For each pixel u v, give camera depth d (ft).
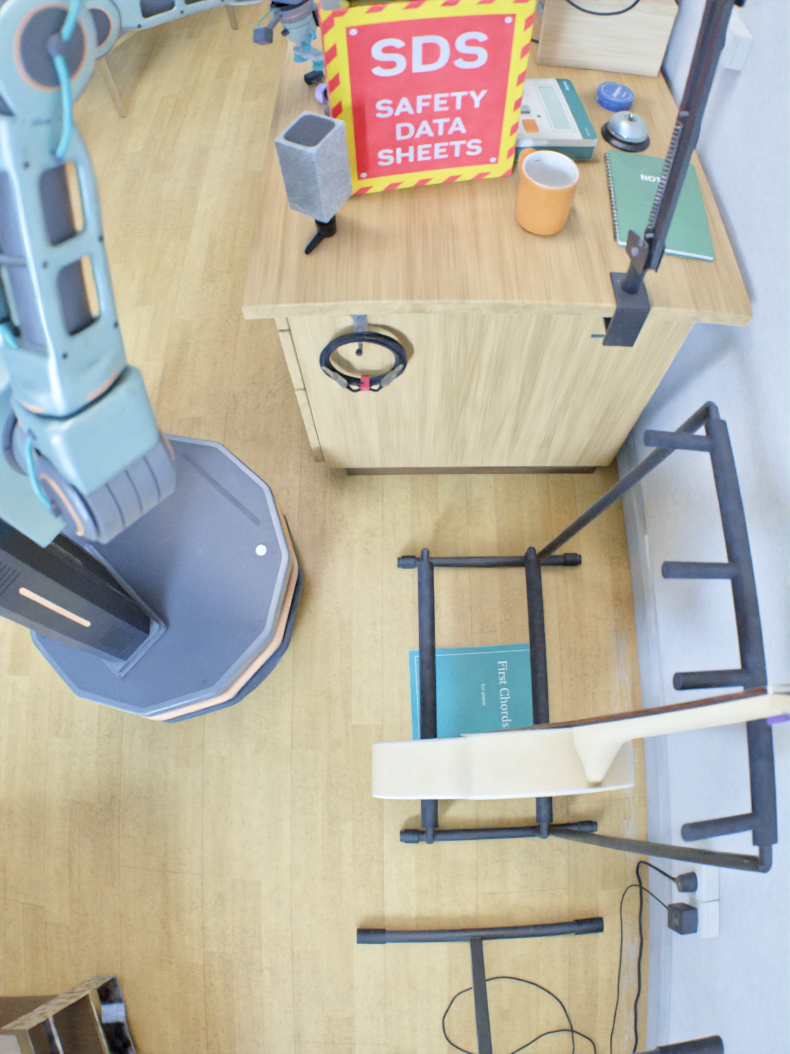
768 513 2.943
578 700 4.620
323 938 4.079
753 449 3.076
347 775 4.465
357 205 3.024
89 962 3.959
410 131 2.731
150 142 6.619
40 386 1.511
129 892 4.157
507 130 2.804
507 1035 3.820
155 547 4.135
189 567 4.091
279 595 4.037
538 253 2.917
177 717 4.271
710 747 3.512
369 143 2.757
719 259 2.930
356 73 2.386
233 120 6.692
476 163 2.977
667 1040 3.488
